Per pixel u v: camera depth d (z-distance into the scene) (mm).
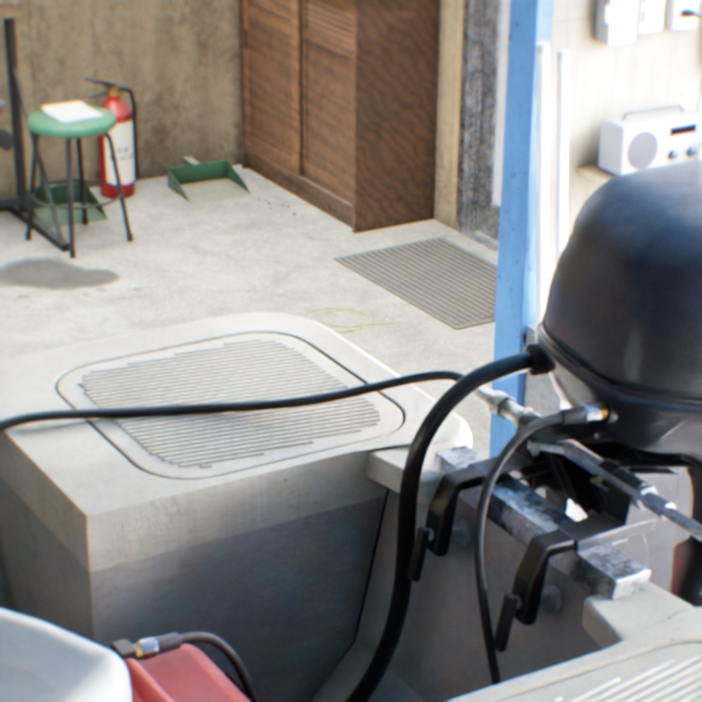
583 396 2311
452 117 6568
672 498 2381
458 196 6648
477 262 6403
